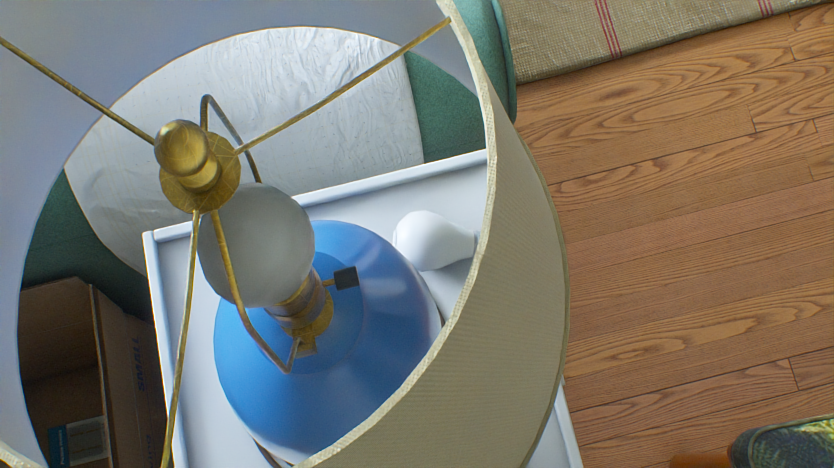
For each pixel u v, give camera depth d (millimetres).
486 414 387
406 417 309
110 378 1139
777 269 1582
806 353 1544
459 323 304
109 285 1250
